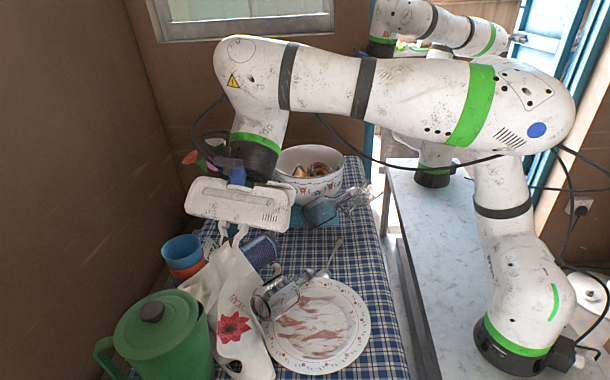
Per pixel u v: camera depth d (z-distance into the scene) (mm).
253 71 464
